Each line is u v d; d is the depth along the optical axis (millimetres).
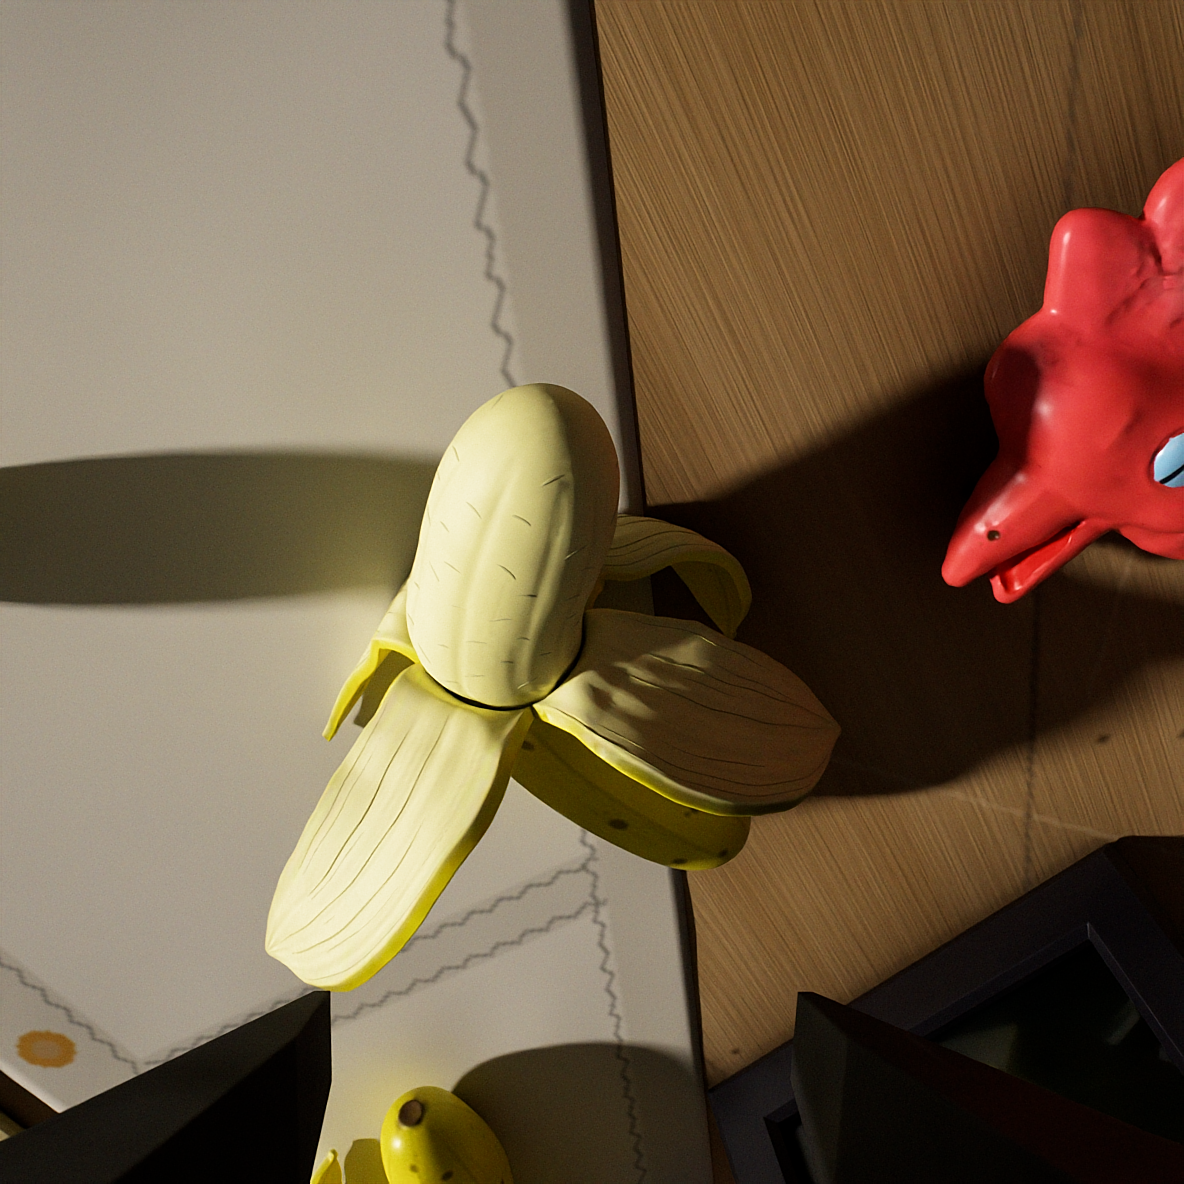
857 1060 86
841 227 225
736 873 318
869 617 276
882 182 221
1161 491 222
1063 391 214
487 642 199
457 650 204
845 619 275
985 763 305
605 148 213
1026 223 228
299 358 228
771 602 271
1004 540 236
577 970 332
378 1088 352
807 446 250
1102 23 209
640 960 332
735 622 262
